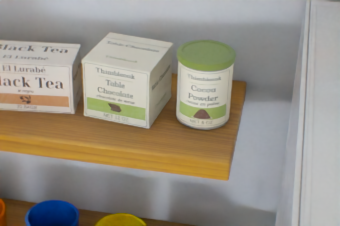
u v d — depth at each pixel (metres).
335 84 0.755
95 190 1.236
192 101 0.931
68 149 0.919
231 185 1.179
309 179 0.605
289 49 1.038
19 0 1.077
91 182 1.228
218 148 0.914
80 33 1.087
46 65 0.939
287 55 1.044
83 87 1.041
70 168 1.221
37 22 1.090
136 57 0.940
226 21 1.034
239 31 1.038
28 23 1.094
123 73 0.919
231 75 0.932
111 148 0.907
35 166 1.233
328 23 0.894
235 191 1.183
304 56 0.811
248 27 1.032
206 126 0.947
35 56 0.956
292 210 0.571
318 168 0.621
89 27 1.079
